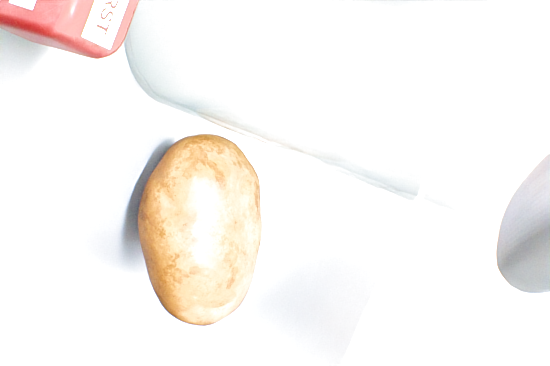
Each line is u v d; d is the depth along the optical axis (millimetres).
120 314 689
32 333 636
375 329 718
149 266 647
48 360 652
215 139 649
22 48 572
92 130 626
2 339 620
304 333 723
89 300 664
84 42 496
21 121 585
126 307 691
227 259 640
